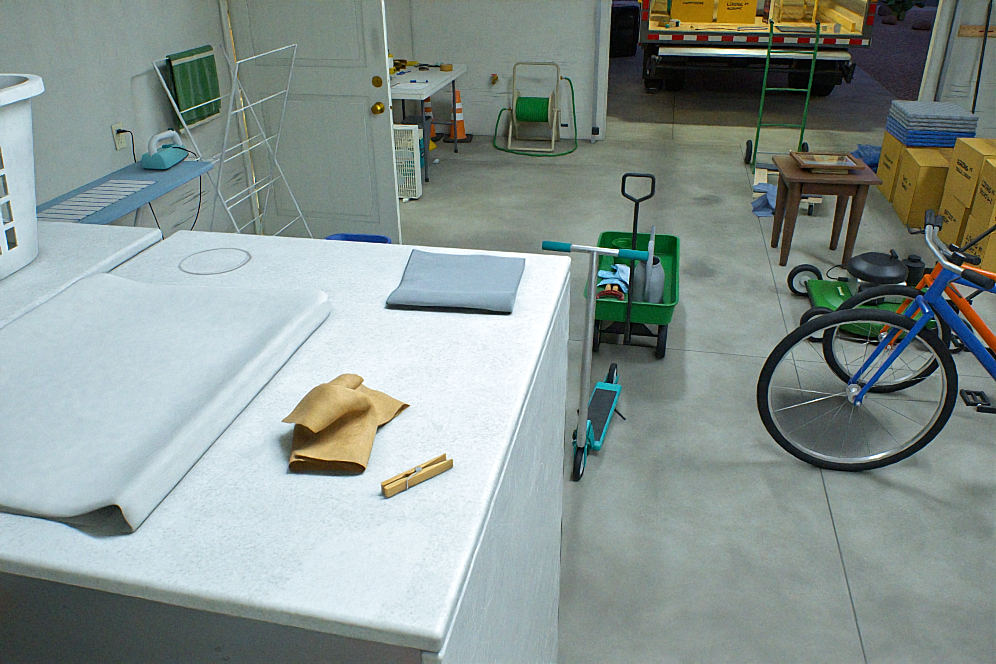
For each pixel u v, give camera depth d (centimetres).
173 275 114.9
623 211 545.7
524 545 95.5
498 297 101.6
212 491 70.5
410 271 112.3
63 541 64.7
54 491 69.8
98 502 66.1
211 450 76.0
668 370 350.9
